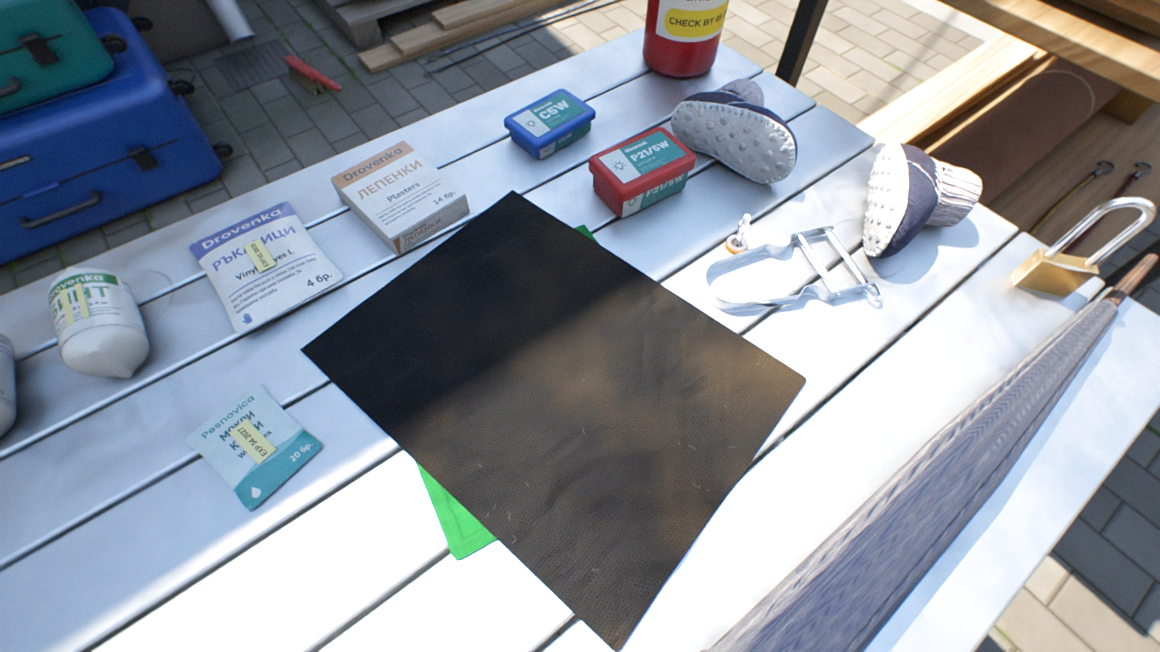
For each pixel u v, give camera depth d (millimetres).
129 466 345
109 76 1254
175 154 1352
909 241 417
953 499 300
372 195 450
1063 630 918
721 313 417
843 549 288
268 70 1756
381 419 362
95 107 1200
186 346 393
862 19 1998
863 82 1780
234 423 358
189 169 1396
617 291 423
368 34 1815
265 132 1592
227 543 321
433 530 327
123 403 368
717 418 367
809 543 326
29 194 1213
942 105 1156
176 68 1759
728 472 347
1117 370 396
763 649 258
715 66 599
